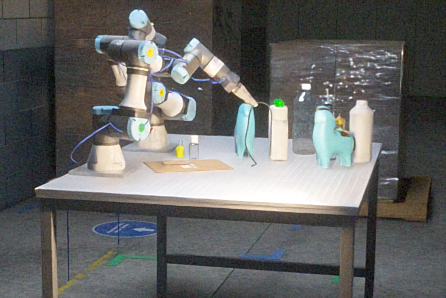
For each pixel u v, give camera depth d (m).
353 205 2.691
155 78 6.247
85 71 6.343
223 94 6.537
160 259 4.210
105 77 6.319
